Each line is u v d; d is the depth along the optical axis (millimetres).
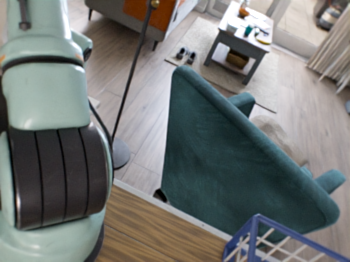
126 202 588
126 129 2141
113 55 2775
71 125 347
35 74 322
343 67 4114
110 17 2953
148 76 2721
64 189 316
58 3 369
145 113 2337
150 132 2202
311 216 967
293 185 979
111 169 355
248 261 452
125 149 1977
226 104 1130
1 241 356
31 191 299
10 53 333
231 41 2987
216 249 581
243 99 1818
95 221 406
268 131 1597
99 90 2349
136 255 521
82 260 428
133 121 2225
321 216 950
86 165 330
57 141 325
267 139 1055
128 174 1864
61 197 317
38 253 357
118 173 1844
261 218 519
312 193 958
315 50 4381
